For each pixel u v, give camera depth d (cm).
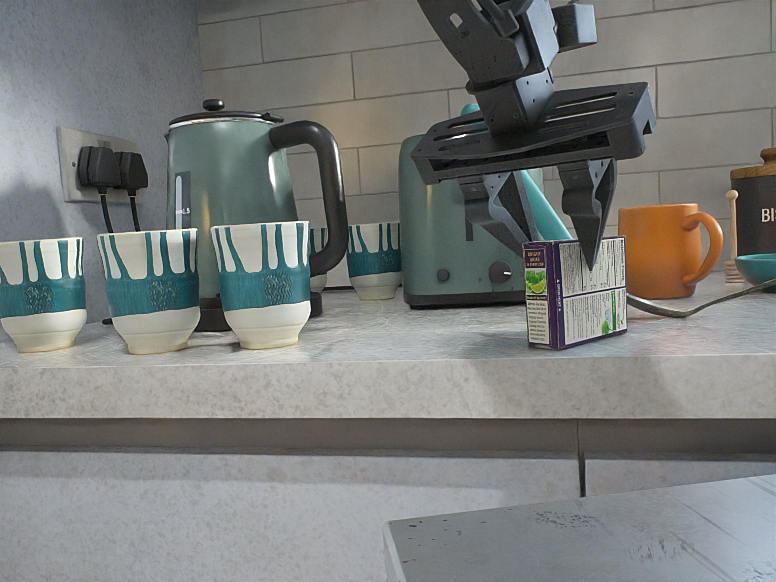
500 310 67.6
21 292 57.3
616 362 41.4
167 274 52.9
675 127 95.4
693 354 40.5
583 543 17.2
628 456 44.5
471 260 70.0
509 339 50.0
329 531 49.2
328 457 48.6
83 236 80.5
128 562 53.4
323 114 106.9
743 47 92.4
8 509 55.6
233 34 108.9
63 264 58.9
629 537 17.3
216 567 51.6
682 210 66.1
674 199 96.4
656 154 96.3
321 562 49.6
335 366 45.6
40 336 58.7
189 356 51.8
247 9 108.0
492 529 18.3
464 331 55.3
